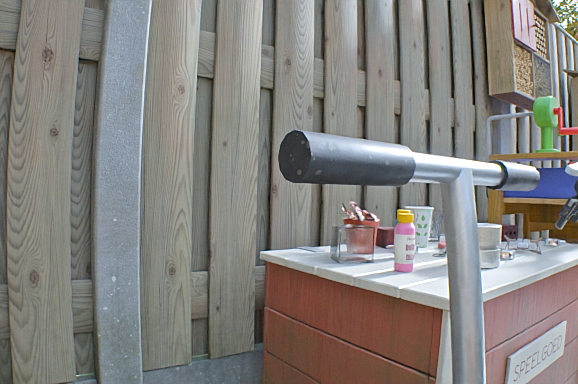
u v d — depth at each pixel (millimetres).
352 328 739
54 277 795
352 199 1277
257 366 1089
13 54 768
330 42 1223
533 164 2103
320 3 1243
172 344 945
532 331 794
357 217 968
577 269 968
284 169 236
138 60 870
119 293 850
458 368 307
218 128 1014
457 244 316
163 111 932
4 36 744
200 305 1006
